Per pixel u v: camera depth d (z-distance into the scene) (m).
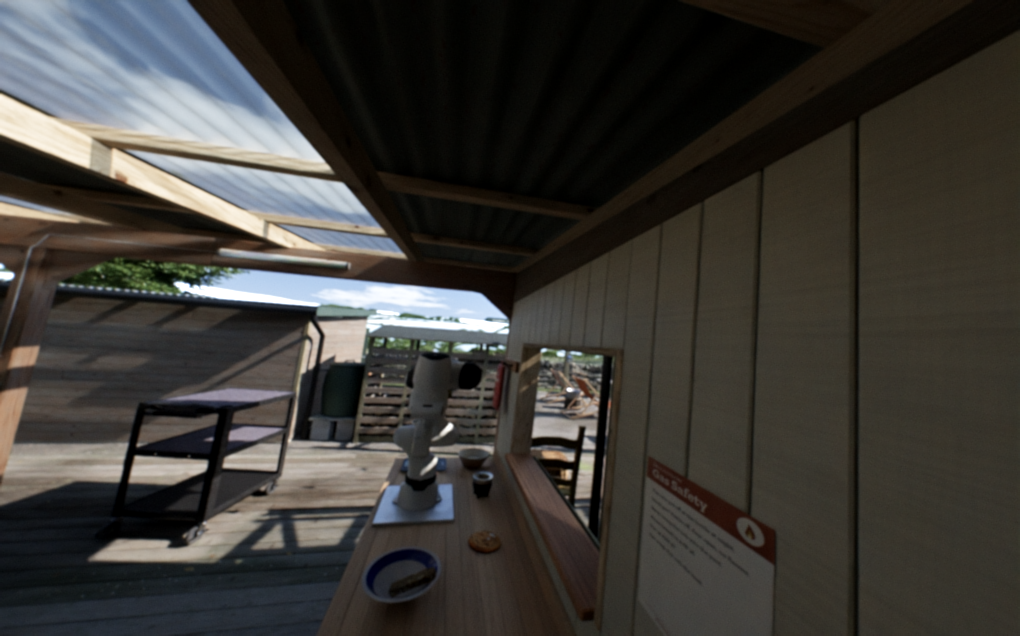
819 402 0.300
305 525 2.131
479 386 4.115
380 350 3.901
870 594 0.249
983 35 0.232
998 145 0.218
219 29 0.322
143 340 3.399
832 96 0.326
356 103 0.606
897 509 0.241
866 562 0.253
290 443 3.617
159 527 2.008
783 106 0.402
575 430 5.023
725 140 0.488
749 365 0.374
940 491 0.222
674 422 0.480
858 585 0.258
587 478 3.211
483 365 4.148
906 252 0.256
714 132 0.513
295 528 2.092
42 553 1.728
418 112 0.612
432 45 0.456
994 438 0.203
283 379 3.640
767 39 0.408
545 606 0.793
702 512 0.408
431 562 0.857
